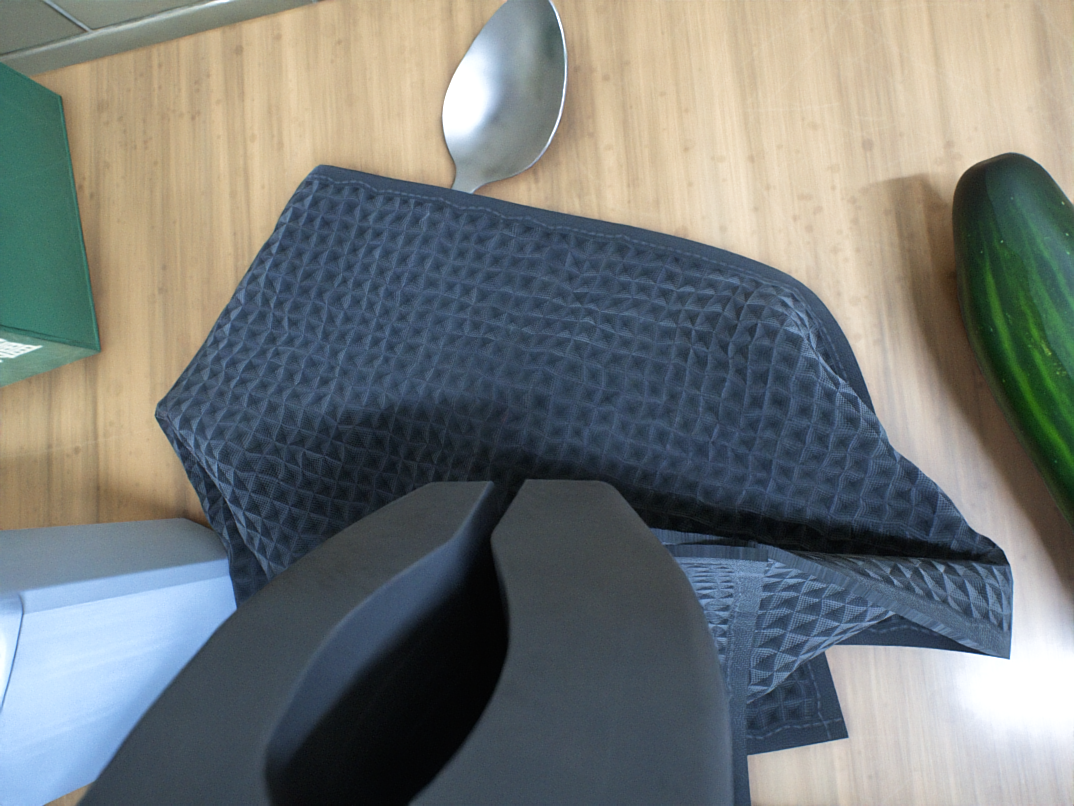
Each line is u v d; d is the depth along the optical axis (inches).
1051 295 7.14
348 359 10.12
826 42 9.41
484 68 10.19
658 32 9.97
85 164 12.13
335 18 11.23
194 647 9.50
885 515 8.33
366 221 10.46
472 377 9.63
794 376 8.32
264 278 10.50
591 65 10.15
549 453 9.21
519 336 9.60
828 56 9.39
